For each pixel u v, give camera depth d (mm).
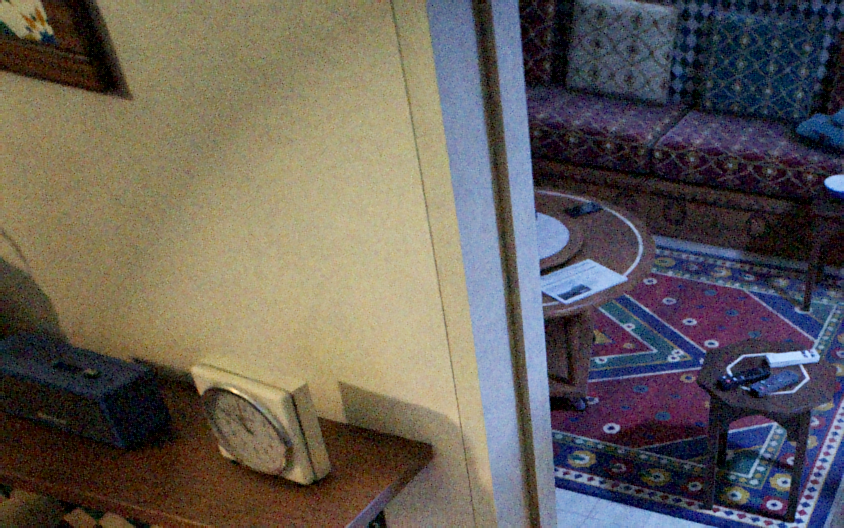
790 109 4892
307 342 1010
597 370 3972
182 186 941
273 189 905
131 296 1057
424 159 830
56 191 1001
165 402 1081
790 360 3080
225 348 1057
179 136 907
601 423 3665
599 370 3972
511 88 872
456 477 1059
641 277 3404
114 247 1021
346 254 921
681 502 3297
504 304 974
